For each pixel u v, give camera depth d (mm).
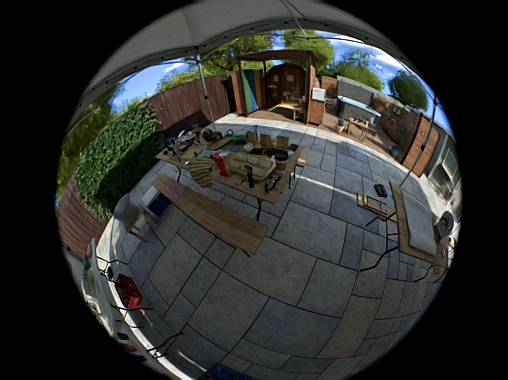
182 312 795
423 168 1350
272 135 2804
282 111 4198
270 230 1394
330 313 729
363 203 1420
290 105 4937
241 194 1752
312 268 1078
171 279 1039
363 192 1586
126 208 989
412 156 1559
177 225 1506
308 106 2761
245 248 846
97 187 1120
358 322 535
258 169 837
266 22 470
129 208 1046
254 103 4006
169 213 1641
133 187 2241
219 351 516
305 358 399
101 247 1105
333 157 2155
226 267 1161
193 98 2844
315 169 1959
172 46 572
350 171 1888
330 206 1510
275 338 645
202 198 1163
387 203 1384
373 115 2803
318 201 1572
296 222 1424
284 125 3194
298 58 2362
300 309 828
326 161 2081
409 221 460
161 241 1351
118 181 1769
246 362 427
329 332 577
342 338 465
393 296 525
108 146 1181
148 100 1673
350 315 638
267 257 1207
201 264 1181
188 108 2903
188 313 800
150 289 899
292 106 4793
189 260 1206
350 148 2376
